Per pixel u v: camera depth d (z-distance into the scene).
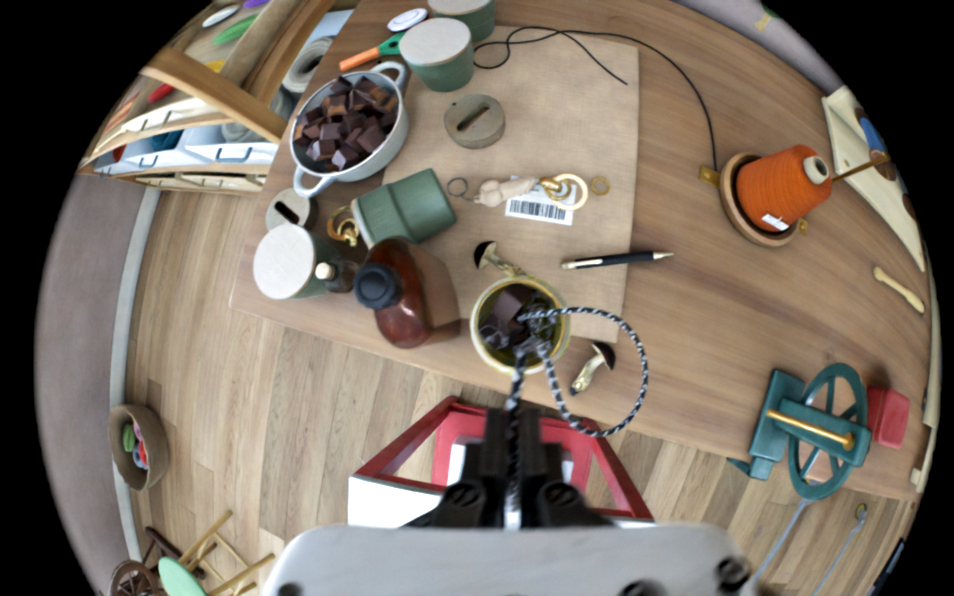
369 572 0.074
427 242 0.500
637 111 0.459
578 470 1.163
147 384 1.478
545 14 0.458
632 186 0.470
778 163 0.334
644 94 0.459
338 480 1.401
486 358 0.314
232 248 1.375
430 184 0.422
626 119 0.461
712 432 0.489
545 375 0.504
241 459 1.440
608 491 1.313
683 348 0.485
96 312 1.193
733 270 0.469
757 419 0.481
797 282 0.459
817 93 0.408
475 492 0.122
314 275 0.440
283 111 0.793
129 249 1.319
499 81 0.472
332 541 0.082
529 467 0.124
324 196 0.512
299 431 1.401
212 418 1.442
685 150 0.461
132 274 1.397
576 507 0.111
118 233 1.204
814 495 0.351
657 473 1.292
